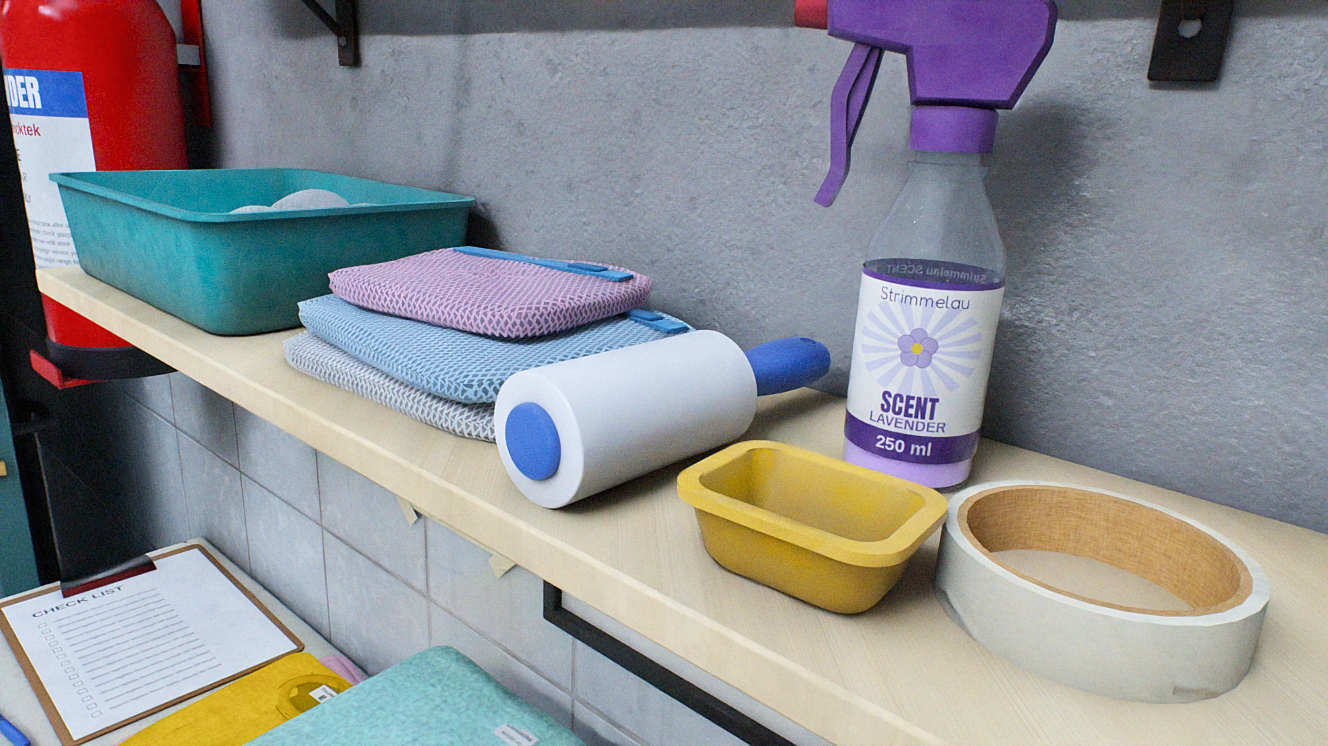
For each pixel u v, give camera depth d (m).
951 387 0.330
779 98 0.457
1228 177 0.333
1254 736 0.217
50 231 0.818
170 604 1.013
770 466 0.307
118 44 0.790
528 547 0.306
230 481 1.084
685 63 0.493
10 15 0.765
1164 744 0.213
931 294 0.320
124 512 1.425
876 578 0.247
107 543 1.534
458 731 0.601
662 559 0.287
